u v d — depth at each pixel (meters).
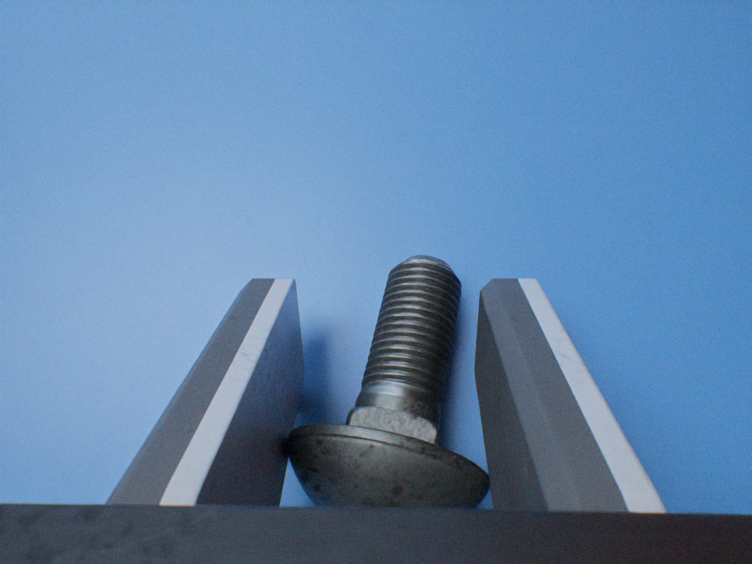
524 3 0.131
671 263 0.113
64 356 0.115
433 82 0.127
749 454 0.103
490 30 0.130
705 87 0.123
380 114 0.125
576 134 0.122
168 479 0.053
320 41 0.131
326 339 0.113
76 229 0.122
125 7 0.137
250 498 0.070
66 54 0.134
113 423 0.111
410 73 0.128
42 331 0.117
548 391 0.066
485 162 0.121
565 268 0.114
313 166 0.123
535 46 0.128
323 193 0.121
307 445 0.083
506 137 0.122
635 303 0.112
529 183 0.119
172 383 0.112
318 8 0.134
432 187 0.120
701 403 0.106
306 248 0.118
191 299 0.117
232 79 0.130
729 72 0.124
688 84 0.123
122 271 0.119
